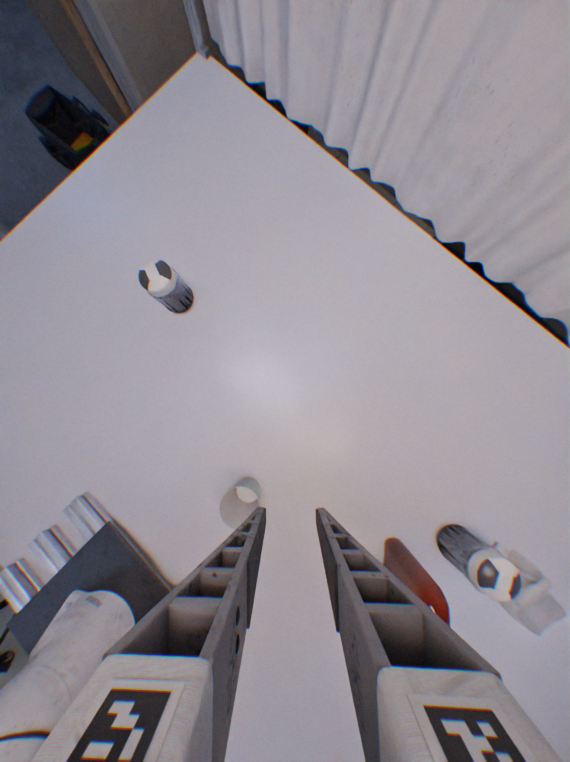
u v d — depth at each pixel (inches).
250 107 27.54
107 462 24.75
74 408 25.45
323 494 23.34
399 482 23.07
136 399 25.19
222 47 27.53
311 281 25.32
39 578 23.96
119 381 25.46
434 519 22.62
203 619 2.45
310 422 24.02
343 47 19.39
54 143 58.13
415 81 17.92
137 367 25.49
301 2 19.15
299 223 25.97
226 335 25.29
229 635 2.37
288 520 23.30
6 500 24.95
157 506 24.08
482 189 19.42
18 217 66.40
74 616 19.70
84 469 24.81
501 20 13.62
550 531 22.02
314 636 22.27
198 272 26.09
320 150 26.60
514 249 21.22
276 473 23.76
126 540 23.51
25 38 71.55
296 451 23.84
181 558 23.52
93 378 25.64
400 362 24.08
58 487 24.79
